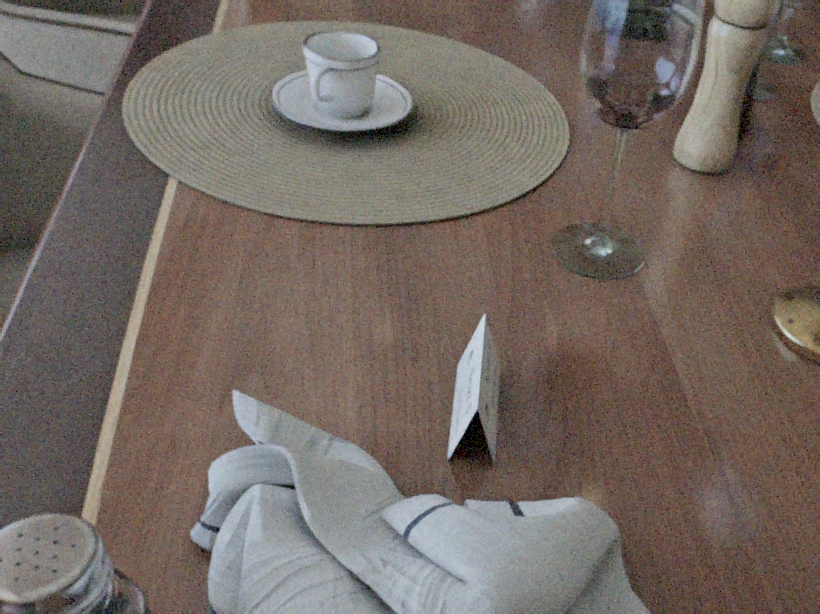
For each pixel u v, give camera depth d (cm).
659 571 44.8
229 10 90.1
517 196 70.3
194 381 50.3
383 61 85.7
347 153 71.5
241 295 56.6
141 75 76.3
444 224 66.2
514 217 68.3
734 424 54.0
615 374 55.9
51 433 46.1
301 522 36.9
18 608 28.5
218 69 79.3
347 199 66.3
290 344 53.7
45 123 91.2
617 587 42.7
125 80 75.8
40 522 30.5
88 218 60.4
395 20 94.6
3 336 50.9
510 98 83.6
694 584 44.5
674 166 78.5
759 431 53.8
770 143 84.8
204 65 79.5
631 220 70.5
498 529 34.8
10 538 29.9
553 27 99.7
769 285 66.2
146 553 41.5
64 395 48.1
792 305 61.9
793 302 62.2
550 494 47.6
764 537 47.5
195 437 47.2
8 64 90.4
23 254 98.3
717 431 53.3
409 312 57.7
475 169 72.5
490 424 48.9
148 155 67.0
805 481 51.1
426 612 32.0
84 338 51.6
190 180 65.2
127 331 52.6
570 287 62.4
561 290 61.9
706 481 50.0
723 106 74.6
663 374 56.6
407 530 35.8
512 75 87.6
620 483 49.0
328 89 72.0
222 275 57.8
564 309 60.3
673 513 47.9
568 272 63.7
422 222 65.7
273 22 89.5
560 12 103.6
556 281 62.7
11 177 94.2
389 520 37.0
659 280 64.6
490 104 82.0
